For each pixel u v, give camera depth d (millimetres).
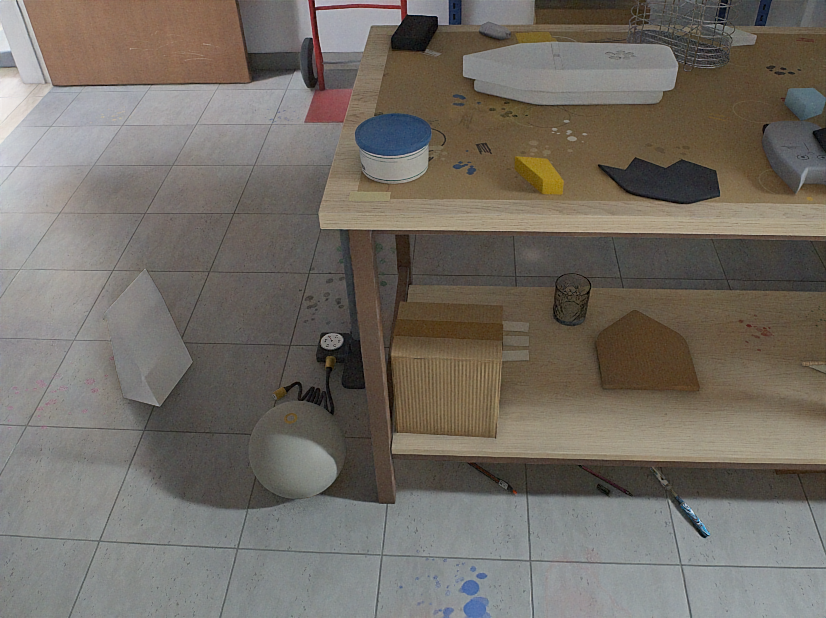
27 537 1591
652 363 1622
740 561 1499
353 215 1082
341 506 1630
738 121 1243
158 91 3166
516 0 3026
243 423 1810
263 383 1905
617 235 1130
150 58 3127
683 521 1573
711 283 2134
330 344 1946
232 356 1979
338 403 1848
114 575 1521
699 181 1102
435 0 3047
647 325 1709
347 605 1461
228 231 2395
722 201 1072
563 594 1463
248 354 1983
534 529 1572
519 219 1069
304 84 3161
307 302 2129
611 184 1113
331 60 3237
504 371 1638
